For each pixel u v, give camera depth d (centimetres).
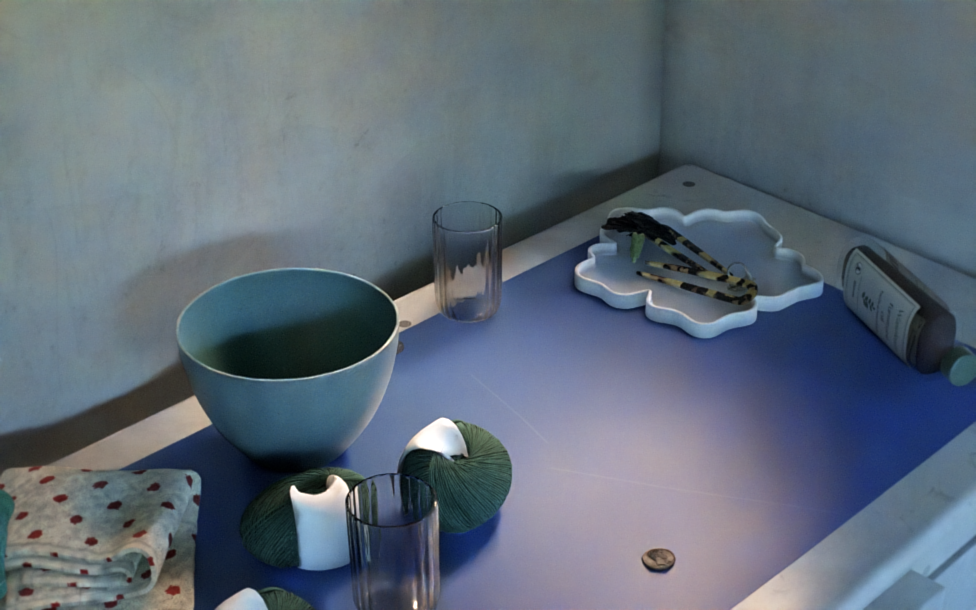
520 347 151.7
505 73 172.9
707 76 187.1
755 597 120.7
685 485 132.9
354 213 164.7
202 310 136.5
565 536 127.4
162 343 152.9
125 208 144.0
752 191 179.6
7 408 142.5
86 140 138.2
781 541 126.3
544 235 170.9
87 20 133.7
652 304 155.0
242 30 145.8
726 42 183.0
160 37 139.7
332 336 141.4
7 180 133.9
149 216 146.3
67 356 145.3
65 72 134.1
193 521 127.8
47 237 139.0
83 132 137.7
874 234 177.7
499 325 155.1
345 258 166.2
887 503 130.4
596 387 145.7
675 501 131.1
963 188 166.5
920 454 136.0
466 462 126.0
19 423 144.1
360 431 133.4
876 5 165.9
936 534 127.8
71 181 138.7
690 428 140.0
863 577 122.5
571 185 187.8
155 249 148.2
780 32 176.7
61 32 132.3
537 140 180.6
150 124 142.5
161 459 136.7
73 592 118.9
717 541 126.5
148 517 123.1
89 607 118.0
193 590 120.3
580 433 139.5
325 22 152.5
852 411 141.8
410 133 166.1
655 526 128.3
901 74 167.0
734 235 169.6
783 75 178.7
